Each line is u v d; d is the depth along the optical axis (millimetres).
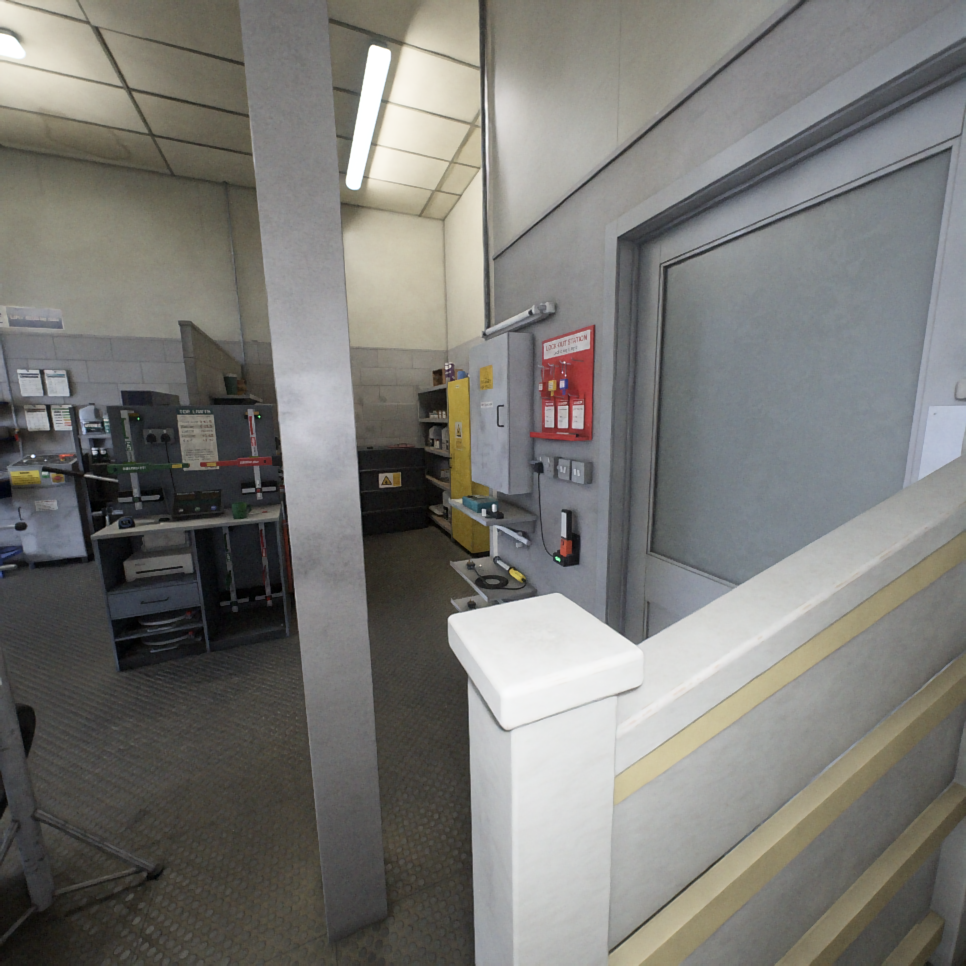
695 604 1365
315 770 1051
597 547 1670
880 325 891
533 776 294
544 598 389
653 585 1529
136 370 4446
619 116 1401
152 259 4368
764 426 1132
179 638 2559
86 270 4182
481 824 360
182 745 1839
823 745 511
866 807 581
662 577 1486
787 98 935
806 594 431
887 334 881
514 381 2020
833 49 851
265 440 2900
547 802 302
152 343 4466
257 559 2986
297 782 1642
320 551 982
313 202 877
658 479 1492
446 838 1415
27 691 2227
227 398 3133
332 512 980
